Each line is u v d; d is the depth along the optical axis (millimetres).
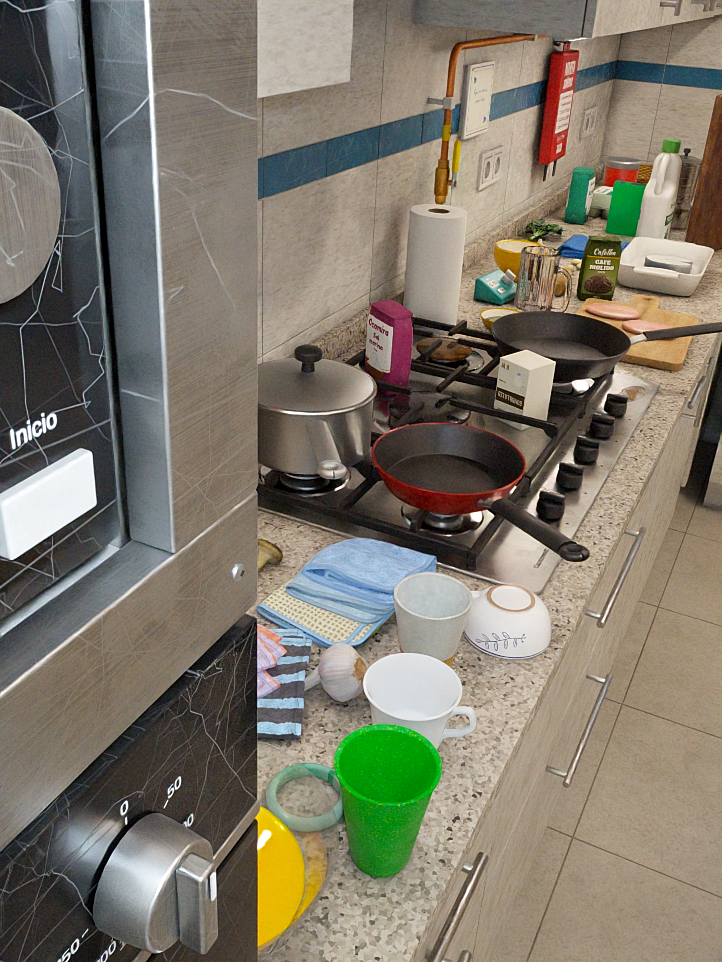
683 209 2747
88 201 244
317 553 1128
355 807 725
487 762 888
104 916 302
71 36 224
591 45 2855
